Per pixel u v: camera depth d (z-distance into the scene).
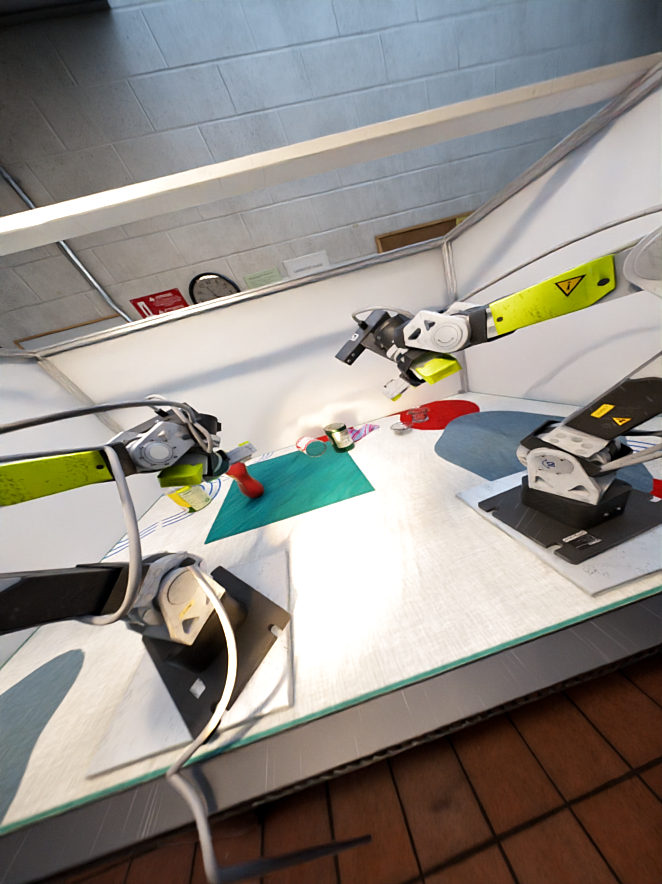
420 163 1.294
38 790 0.215
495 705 0.190
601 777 0.467
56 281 1.195
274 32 1.000
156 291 1.297
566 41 1.203
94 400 0.727
